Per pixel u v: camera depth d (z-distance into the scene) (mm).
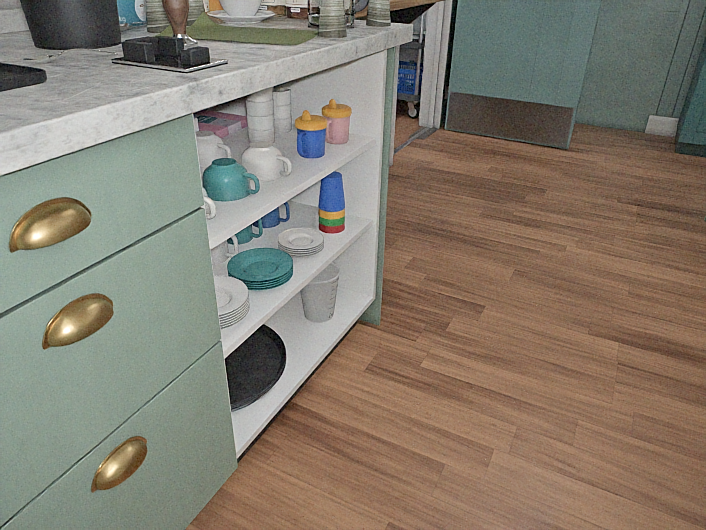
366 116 1425
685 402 1476
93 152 639
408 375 1550
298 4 1298
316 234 1391
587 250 2223
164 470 913
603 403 1467
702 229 2414
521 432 1373
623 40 3539
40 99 608
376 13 1226
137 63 778
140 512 883
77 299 667
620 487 1236
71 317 651
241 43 989
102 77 715
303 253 1336
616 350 1664
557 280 2015
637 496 1216
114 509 825
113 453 790
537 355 1637
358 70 1378
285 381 1349
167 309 822
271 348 1433
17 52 866
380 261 1635
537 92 3288
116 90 652
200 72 754
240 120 1481
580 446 1337
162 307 811
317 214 1583
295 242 1369
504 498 1206
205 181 1060
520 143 3456
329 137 1375
